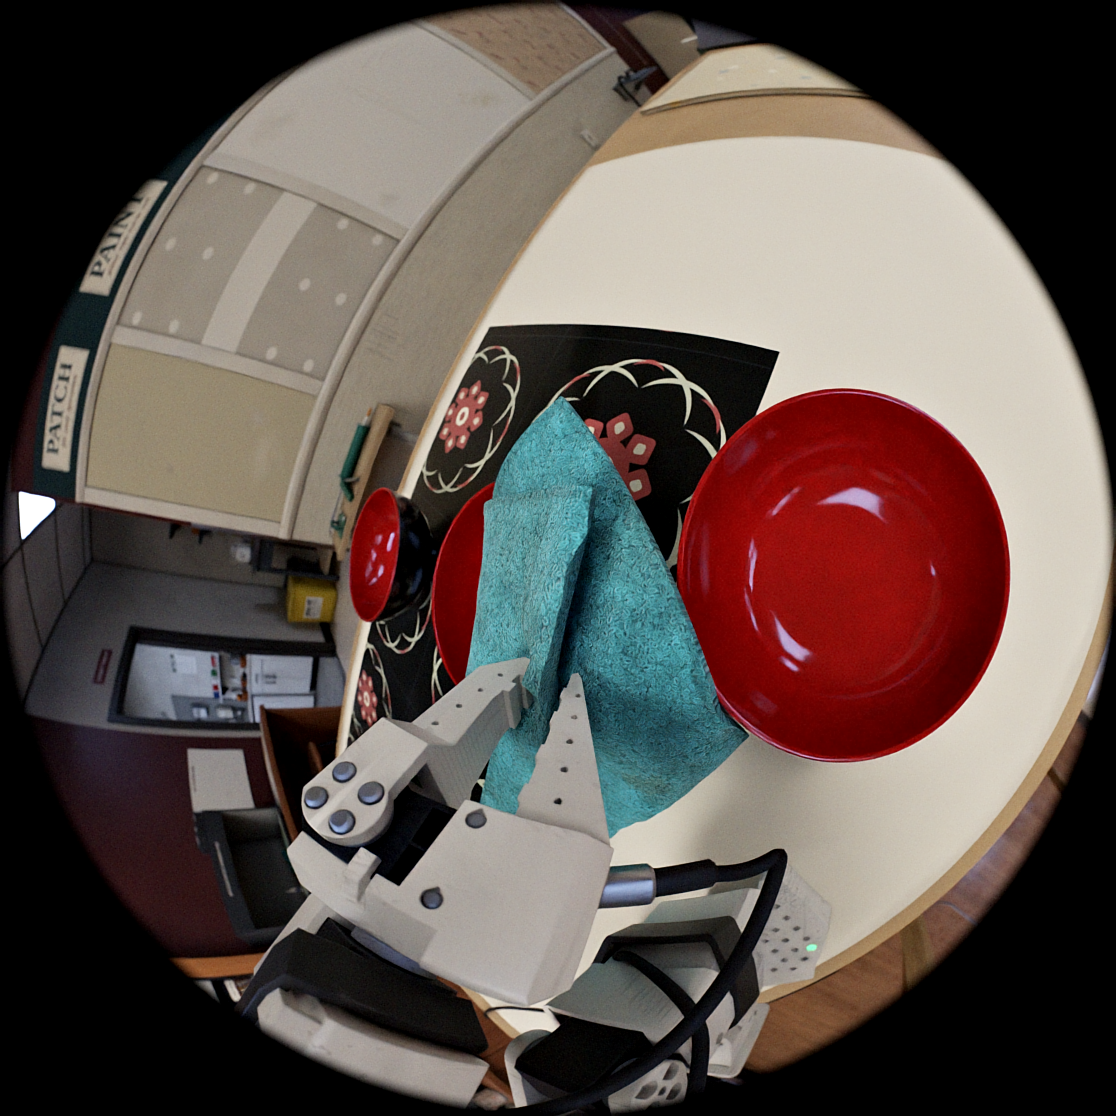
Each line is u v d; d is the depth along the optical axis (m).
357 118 0.445
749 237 0.147
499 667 0.121
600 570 0.125
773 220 0.134
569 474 0.139
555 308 0.254
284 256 0.702
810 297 0.126
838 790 0.100
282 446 1.097
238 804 1.145
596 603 0.125
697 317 0.172
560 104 0.777
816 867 0.092
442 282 1.175
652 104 0.199
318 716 1.768
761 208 0.138
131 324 0.385
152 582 1.902
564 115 0.840
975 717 0.063
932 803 0.066
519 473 0.158
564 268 0.256
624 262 0.212
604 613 0.121
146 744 0.928
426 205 0.908
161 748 1.006
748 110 0.122
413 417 1.438
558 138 0.939
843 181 0.090
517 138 0.858
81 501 0.453
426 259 1.070
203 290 0.552
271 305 0.784
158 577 2.007
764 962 0.075
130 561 1.749
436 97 0.523
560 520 0.111
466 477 0.291
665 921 0.089
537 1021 0.151
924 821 0.065
